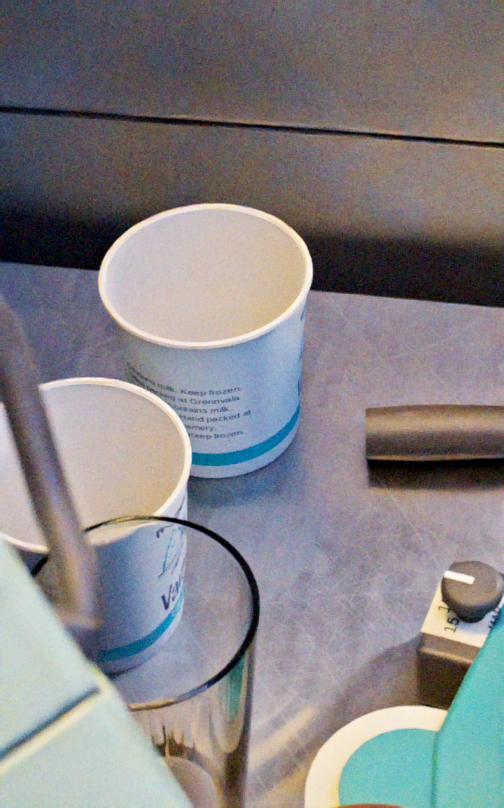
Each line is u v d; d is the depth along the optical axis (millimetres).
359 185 981
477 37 899
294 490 896
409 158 961
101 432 835
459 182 966
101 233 1043
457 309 979
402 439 888
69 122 989
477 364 949
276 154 977
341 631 835
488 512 879
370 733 753
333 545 871
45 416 252
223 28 925
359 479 899
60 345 978
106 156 1001
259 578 860
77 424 833
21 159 1015
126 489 856
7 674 222
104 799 225
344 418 928
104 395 820
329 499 891
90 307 998
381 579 855
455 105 931
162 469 830
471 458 894
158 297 920
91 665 246
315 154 972
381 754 741
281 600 850
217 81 950
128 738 228
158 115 975
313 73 934
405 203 983
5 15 946
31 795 223
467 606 767
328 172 978
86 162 1007
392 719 757
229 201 1007
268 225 889
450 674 778
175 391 858
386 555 865
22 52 961
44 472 251
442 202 977
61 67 964
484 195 968
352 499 890
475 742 740
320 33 916
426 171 965
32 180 1025
